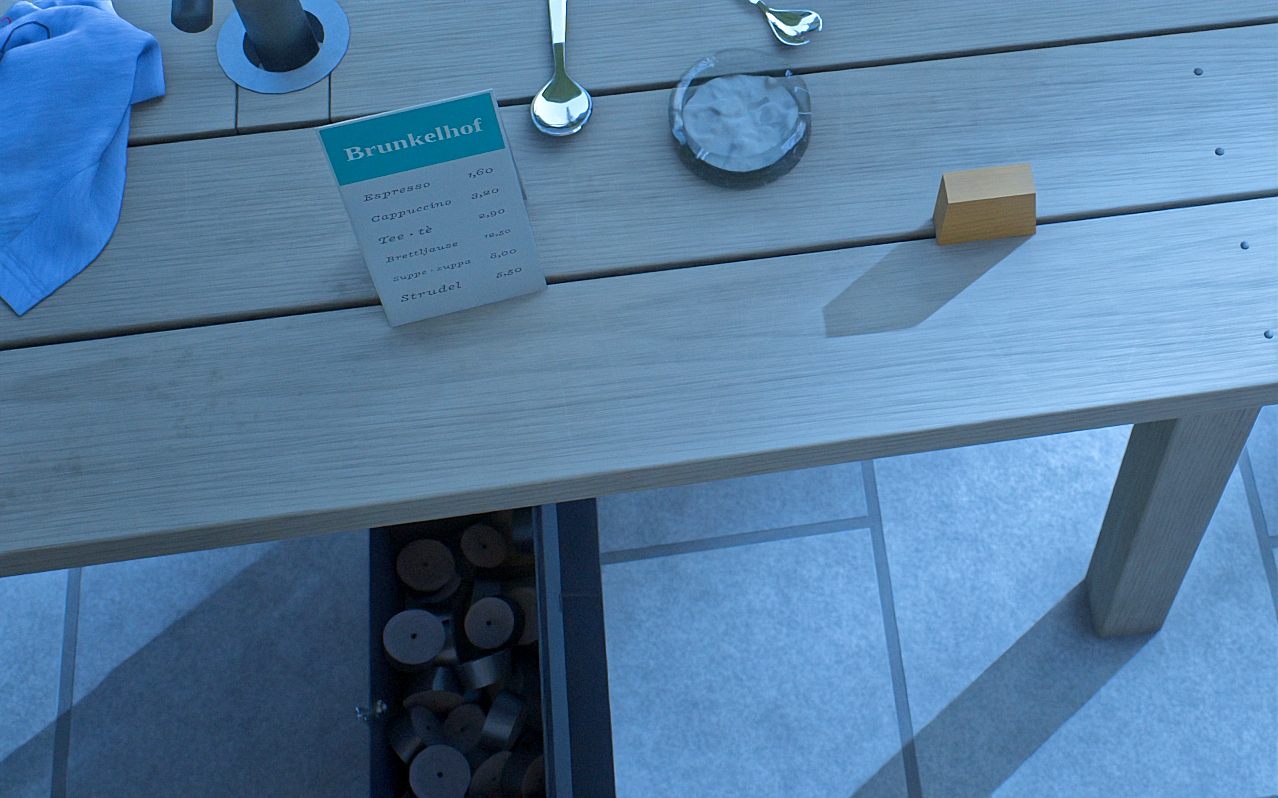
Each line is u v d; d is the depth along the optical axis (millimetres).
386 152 1184
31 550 1212
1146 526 1697
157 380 1274
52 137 1340
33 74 1341
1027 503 2052
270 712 1894
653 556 1998
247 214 1341
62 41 1352
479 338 1303
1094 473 2075
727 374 1300
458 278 1288
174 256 1321
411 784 1751
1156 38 1464
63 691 1892
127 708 1888
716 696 1928
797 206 1371
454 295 1299
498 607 1881
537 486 1257
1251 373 1324
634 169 1378
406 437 1264
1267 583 2023
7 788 1843
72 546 1215
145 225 1332
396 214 1226
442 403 1277
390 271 1262
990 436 1314
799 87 1422
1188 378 1319
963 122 1415
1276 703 1958
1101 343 1329
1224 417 1505
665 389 1292
